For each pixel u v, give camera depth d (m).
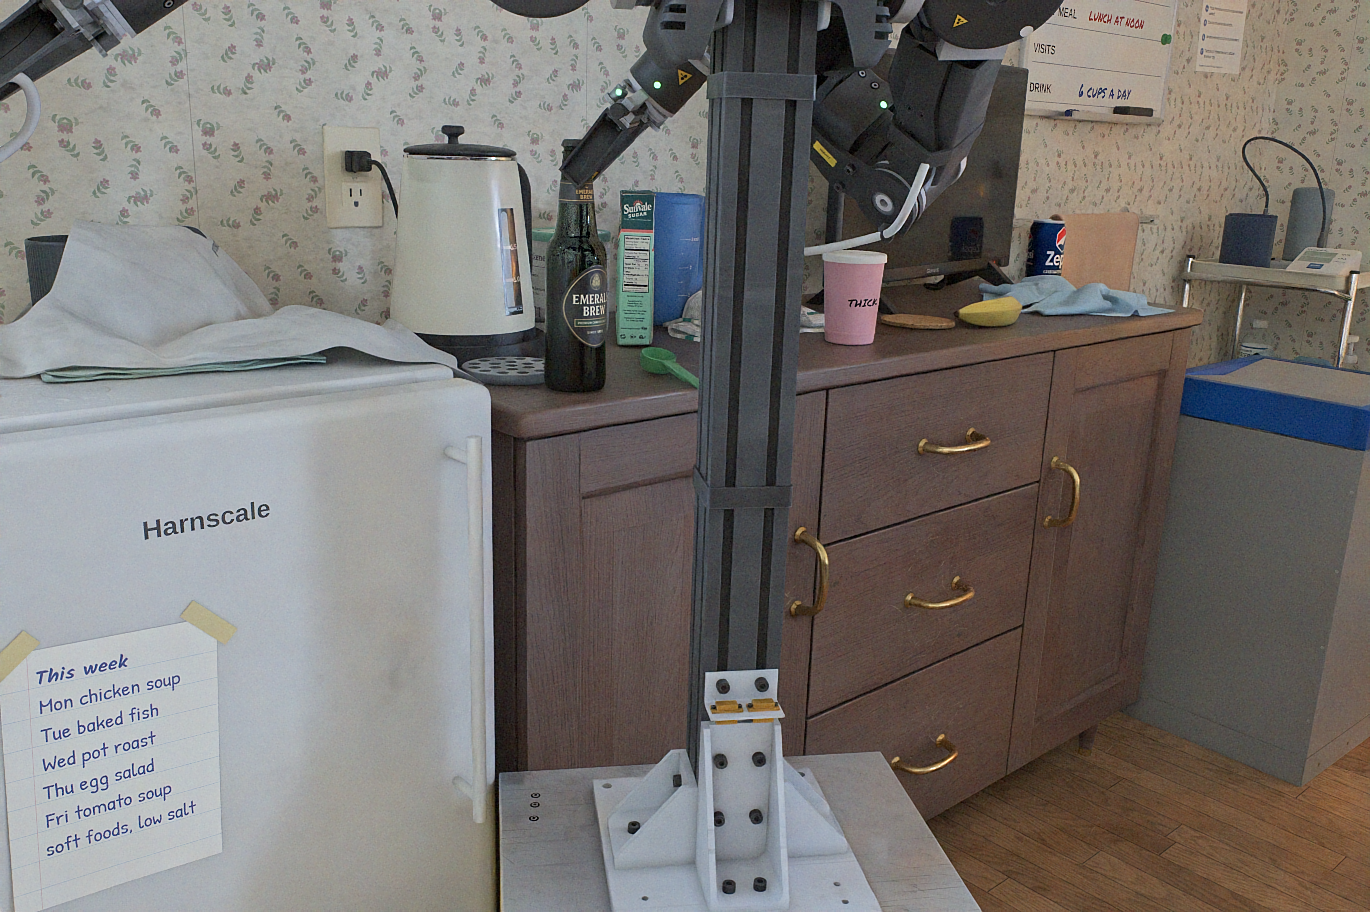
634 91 1.033
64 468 0.758
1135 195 2.567
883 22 0.768
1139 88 2.463
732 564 0.863
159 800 0.848
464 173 1.185
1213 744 2.104
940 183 0.978
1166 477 1.928
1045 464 1.660
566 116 1.545
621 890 0.891
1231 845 1.822
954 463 1.507
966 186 1.894
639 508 1.163
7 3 1.104
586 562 1.137
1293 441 1.922
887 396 1.383
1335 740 2.056
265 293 1.328
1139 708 2.208
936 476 1.486
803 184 0.798
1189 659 2.118
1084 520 1.775
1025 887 1.702
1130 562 1.919
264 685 0.885
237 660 0.866
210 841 0.881
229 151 1.268
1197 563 2.079
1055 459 1.667
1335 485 1.881
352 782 0.956
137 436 0.787
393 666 0.958
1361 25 2.751
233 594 0.853
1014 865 1.753
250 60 1.262
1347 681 2.028
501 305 1.222
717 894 0.876
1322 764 2.040
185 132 1.234
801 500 1.320
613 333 1.452
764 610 0.887
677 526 1.199
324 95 1.324
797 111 0.784
